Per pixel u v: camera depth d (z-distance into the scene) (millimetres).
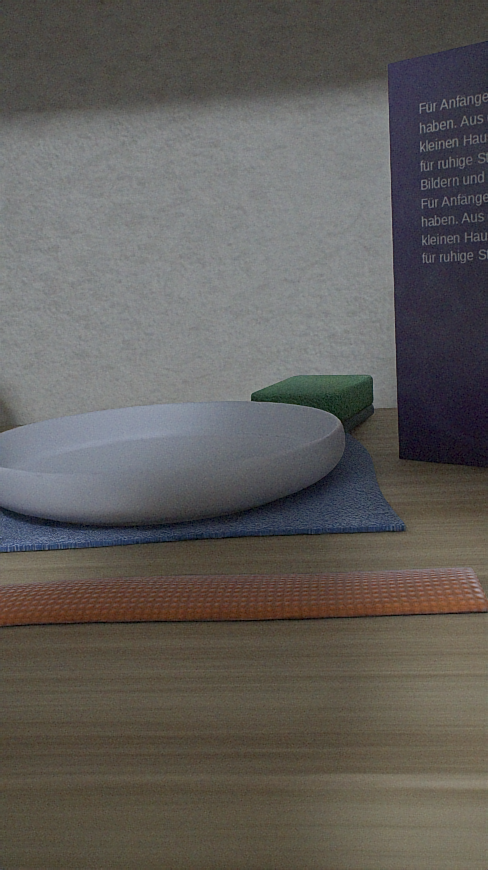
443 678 247
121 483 378
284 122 667
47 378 727
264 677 255
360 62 654
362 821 204
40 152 691
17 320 720
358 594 301
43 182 696
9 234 706
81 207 696
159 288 702
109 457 514
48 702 249
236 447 519
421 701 236
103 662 272
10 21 675
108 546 387
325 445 424
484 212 456
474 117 450
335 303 690
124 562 364
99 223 697
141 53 669
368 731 222
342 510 408
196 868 211
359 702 237
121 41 669
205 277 696
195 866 211
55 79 679
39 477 390
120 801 210
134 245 698
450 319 479
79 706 245
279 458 398
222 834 209
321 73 658
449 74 454
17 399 733
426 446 503
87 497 381
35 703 249
